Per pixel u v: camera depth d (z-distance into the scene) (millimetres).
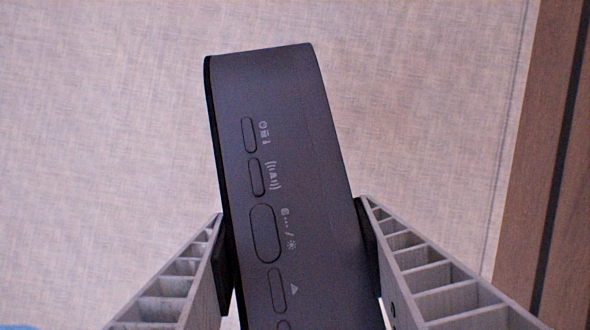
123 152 334
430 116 327
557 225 323
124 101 335
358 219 142
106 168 335
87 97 336
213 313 124
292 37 331
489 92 325
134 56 335
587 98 324
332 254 138
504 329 91
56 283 335
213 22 333
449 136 326
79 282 334
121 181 334
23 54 338
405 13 328
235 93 158
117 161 334
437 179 326
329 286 135
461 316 88
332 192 145
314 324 132
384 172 327
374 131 328
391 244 126
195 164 332
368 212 142
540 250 323
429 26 328
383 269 122
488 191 324
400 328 107
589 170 323
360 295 134
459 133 326
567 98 324
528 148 325
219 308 132
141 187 333
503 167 324
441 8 328
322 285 135
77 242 335
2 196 337
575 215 323
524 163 325
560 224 323
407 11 328
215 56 174
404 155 327
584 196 323
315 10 331
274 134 152
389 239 125
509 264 324
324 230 141
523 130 325
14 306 335
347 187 146
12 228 336
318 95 157
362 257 138
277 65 163
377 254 129
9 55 339
